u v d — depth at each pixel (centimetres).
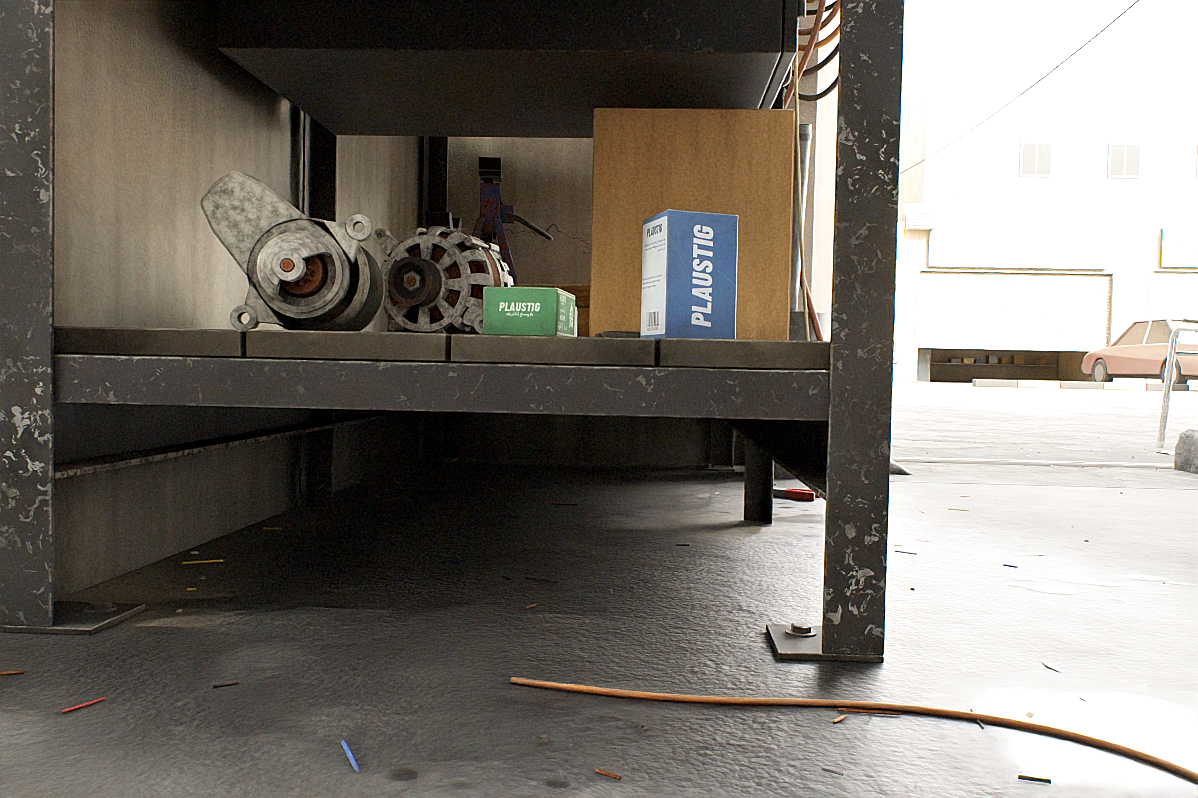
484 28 102.6
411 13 102.9
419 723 61.2
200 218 115.5
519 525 137.3
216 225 88.8
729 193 112.4
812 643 79.0
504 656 75.6
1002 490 191.4
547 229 228.8
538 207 228.8
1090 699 68.3
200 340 82.8
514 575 104.7
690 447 229.0
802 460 104.3
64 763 54.0
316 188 147.9
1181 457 235.2
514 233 229.2
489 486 180.1
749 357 80.8
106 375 78.5
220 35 103.9
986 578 108.5
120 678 68.5
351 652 75.8
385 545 120.1
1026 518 154.6
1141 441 346.8
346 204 169.8
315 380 77.7
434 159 224.0
